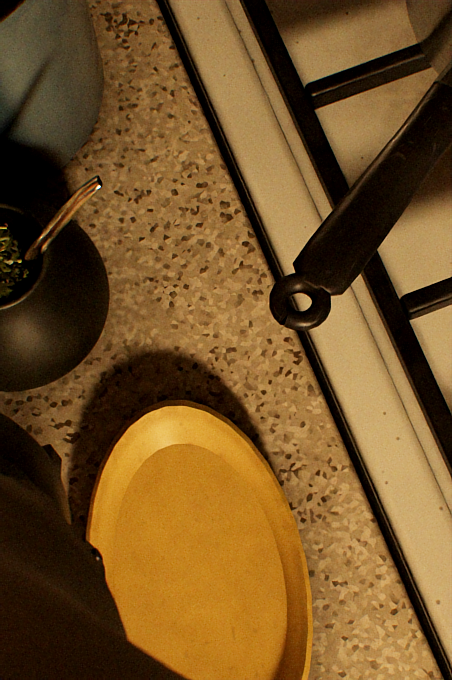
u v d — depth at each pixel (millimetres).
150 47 767
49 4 623
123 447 682
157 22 771
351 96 738
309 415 701
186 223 734
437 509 681
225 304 720
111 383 708
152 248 730
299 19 782
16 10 601
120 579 671
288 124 763
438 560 673
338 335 710
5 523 268
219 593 669
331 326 711
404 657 663
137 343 715
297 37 779
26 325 638
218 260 727
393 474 687
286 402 703
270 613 665
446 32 673
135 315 719
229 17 769
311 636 651
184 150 747
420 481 685
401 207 586
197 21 767
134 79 761
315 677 661
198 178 742
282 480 691
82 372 711
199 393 706
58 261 642
